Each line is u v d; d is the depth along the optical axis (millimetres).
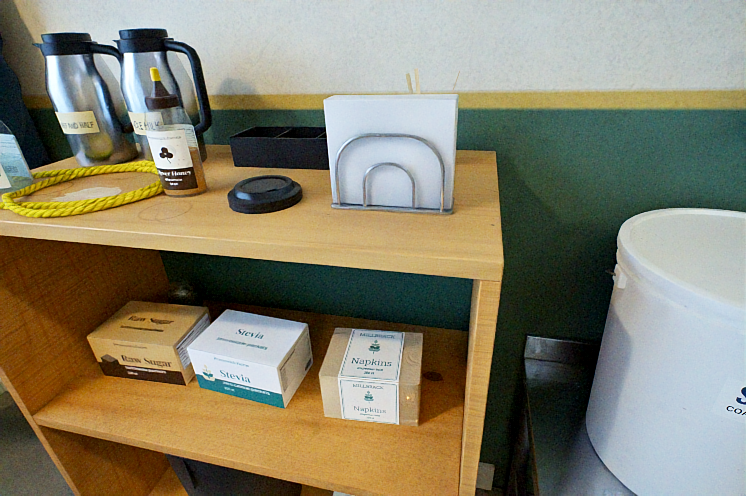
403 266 401
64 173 675
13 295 690
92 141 695
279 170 658
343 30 685
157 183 593
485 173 603
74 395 774
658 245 555
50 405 755
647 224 614
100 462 886
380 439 665
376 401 669
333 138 470
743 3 551
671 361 504
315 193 555
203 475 777
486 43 644
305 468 626
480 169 621
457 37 650
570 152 689
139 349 760
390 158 465
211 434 686
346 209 499
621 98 635
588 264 772
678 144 646
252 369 703
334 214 488
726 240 560
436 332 895
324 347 866
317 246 416
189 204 537
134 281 939
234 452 655
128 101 636
